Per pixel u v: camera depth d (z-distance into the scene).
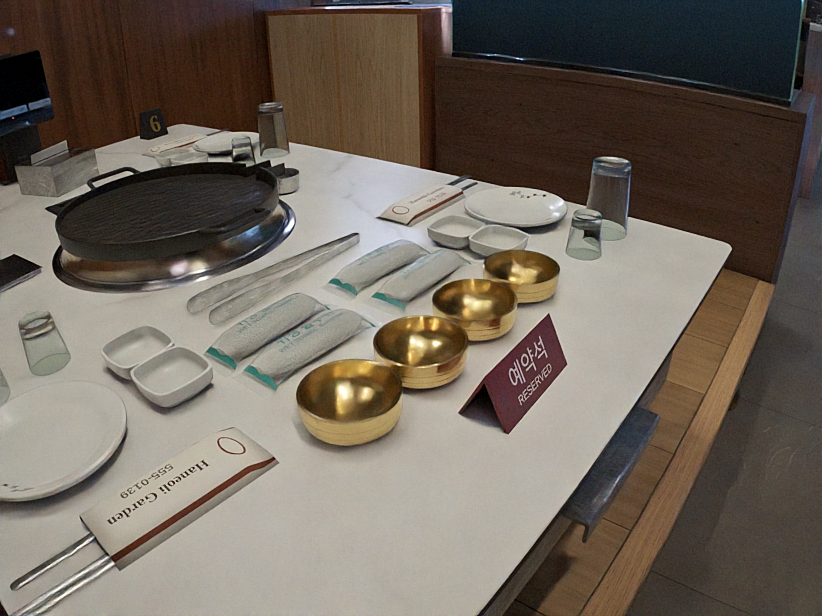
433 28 1.843
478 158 1.878
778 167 1.323
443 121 1.901
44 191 1.087
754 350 1.697
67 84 1.708
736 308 1.336
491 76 1.727
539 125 1.699
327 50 2.075
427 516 0.423
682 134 1.449
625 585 0.731
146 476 0.437
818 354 1.660
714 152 1.414
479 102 1.790
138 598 0.355
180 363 0.578
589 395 0.537
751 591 0.998
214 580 0.372
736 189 1.415
